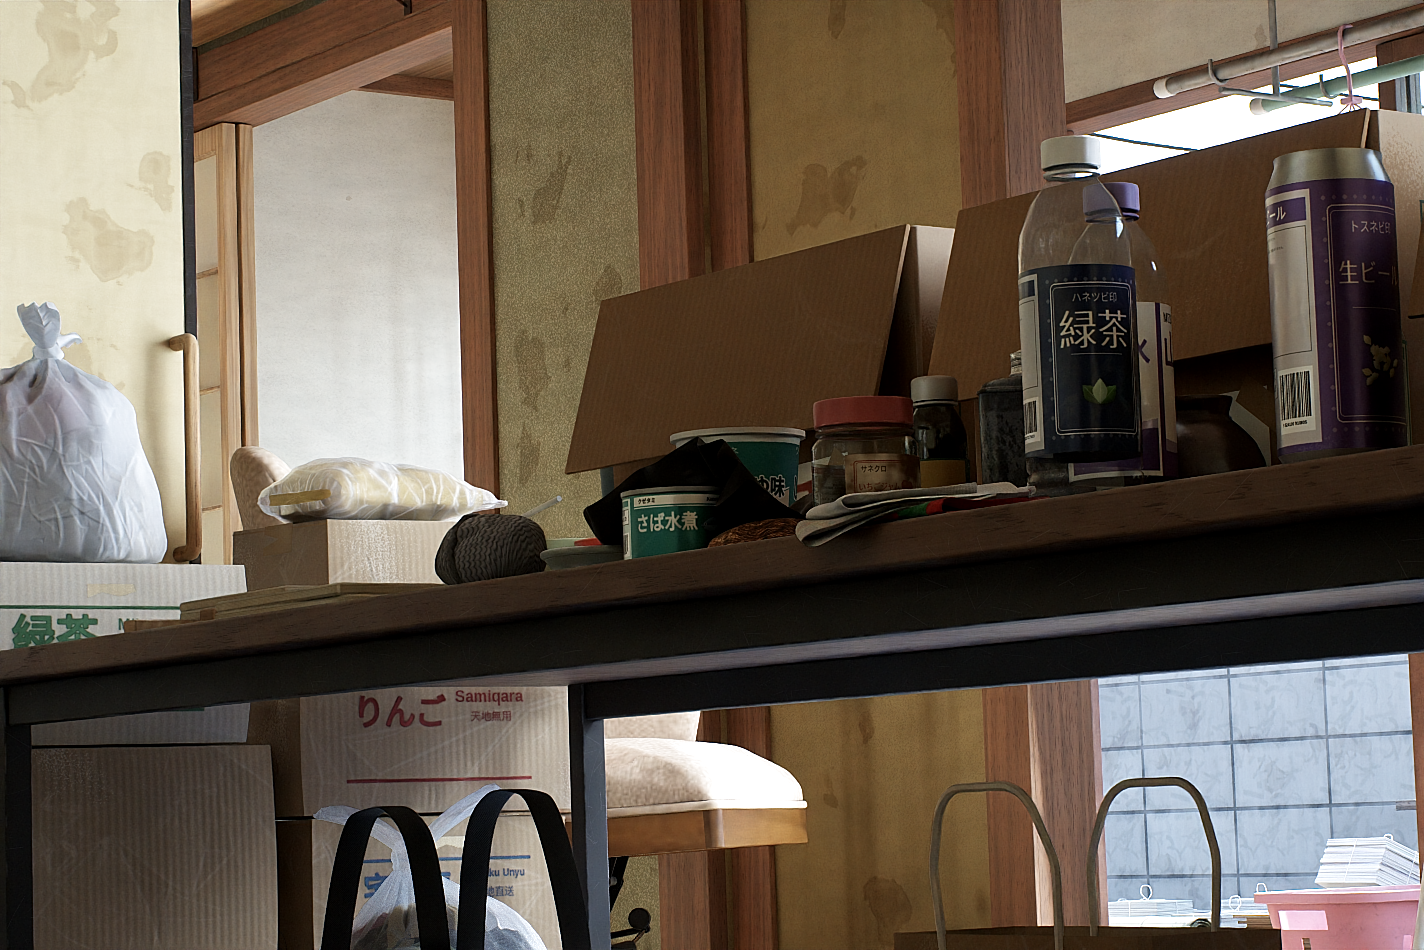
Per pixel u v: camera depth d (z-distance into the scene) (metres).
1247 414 2.271
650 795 4.390
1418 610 2.536
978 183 5.035
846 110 5.312
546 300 5.976
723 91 5.554
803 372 2.604
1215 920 2.038
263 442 8.337
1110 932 2.123
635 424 2.774
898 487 2.127
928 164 5.148
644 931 4.664
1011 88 5.008
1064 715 4.945
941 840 5.074
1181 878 10.841
